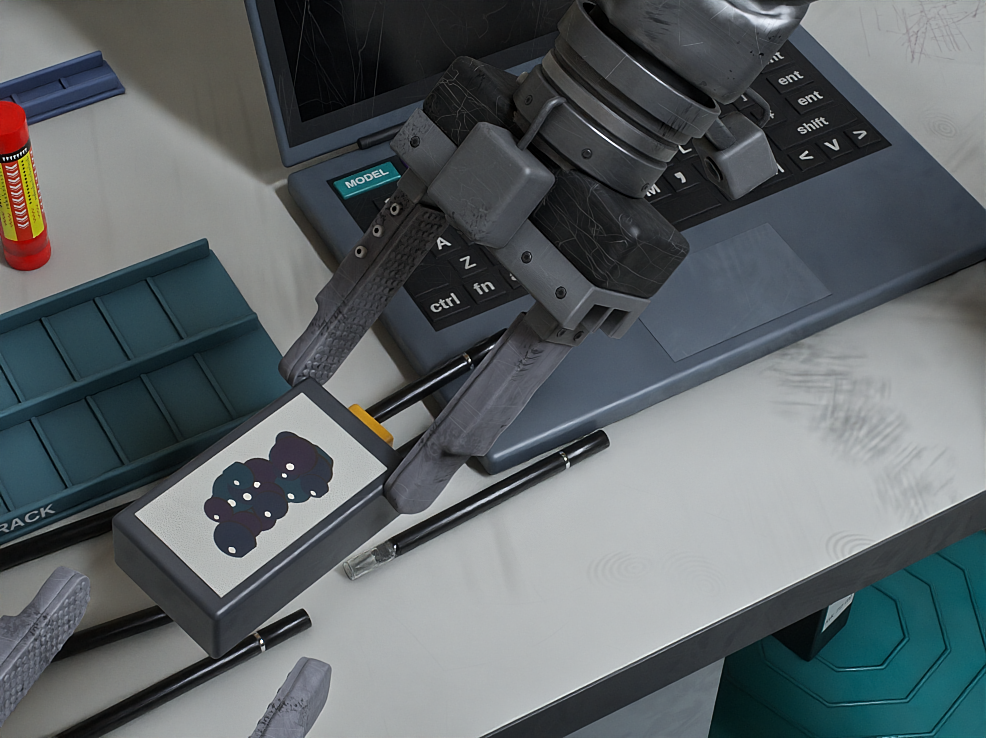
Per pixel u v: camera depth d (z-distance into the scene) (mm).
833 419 1061
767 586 993
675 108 755
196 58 1227
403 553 995
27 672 734
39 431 1034
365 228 1115
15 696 730
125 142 1179
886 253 1114
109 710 928
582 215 762
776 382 1076
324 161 1148
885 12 1272
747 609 985
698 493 1028
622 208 758
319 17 1111
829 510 1023
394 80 1148
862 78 1232
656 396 1054
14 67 1217
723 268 1103
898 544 1022
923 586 1555
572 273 763
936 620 1536
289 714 717
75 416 1044
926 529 1027
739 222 1126
